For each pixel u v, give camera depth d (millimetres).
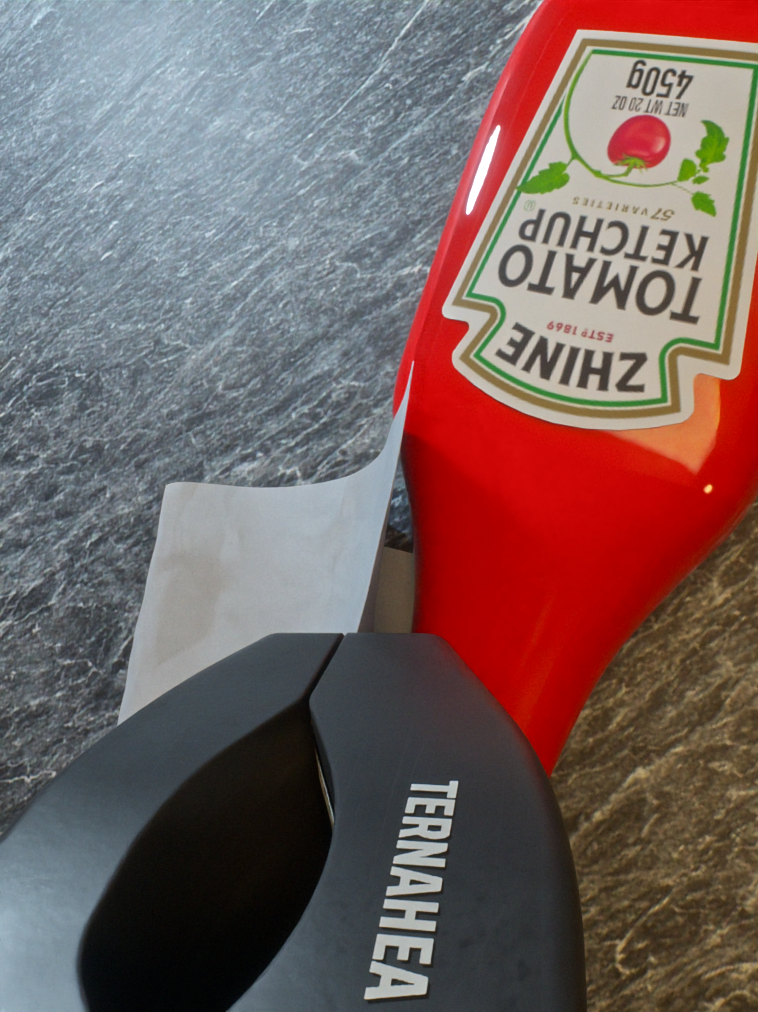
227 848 108
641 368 171
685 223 172
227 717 113
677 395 168
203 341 259
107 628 249
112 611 250
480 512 181
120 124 286
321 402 243
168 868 97
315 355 246
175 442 255
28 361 278
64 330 276
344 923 79
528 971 73
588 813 200
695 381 168
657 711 200
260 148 267
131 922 89
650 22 181
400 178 250
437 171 246
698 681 199
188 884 101
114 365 267
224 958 110
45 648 254
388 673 123
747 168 170
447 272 190
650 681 202
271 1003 72
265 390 249
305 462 241
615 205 177
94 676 247
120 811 95
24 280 285
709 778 194
